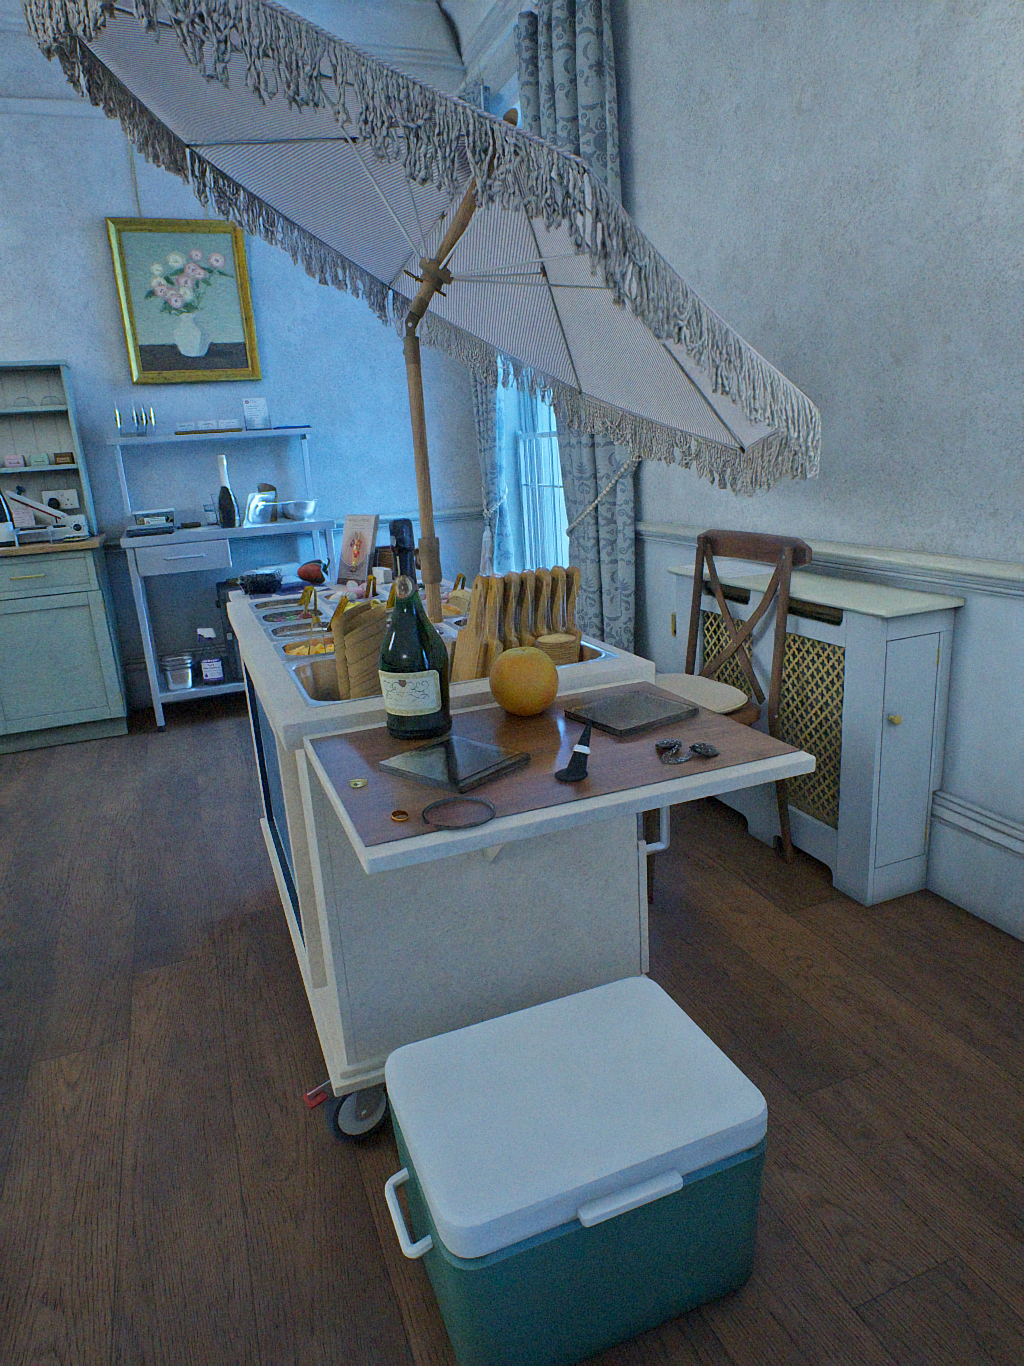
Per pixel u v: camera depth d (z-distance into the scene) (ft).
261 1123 5.130
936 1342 3.653
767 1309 3.845
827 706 7.532
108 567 13.645
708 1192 3.669
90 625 12.246
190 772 11.105
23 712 12.175
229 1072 5.580
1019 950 6.318
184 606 14.195
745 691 8.244
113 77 5.445
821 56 7.026
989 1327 3.698
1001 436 6.056
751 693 8.159
